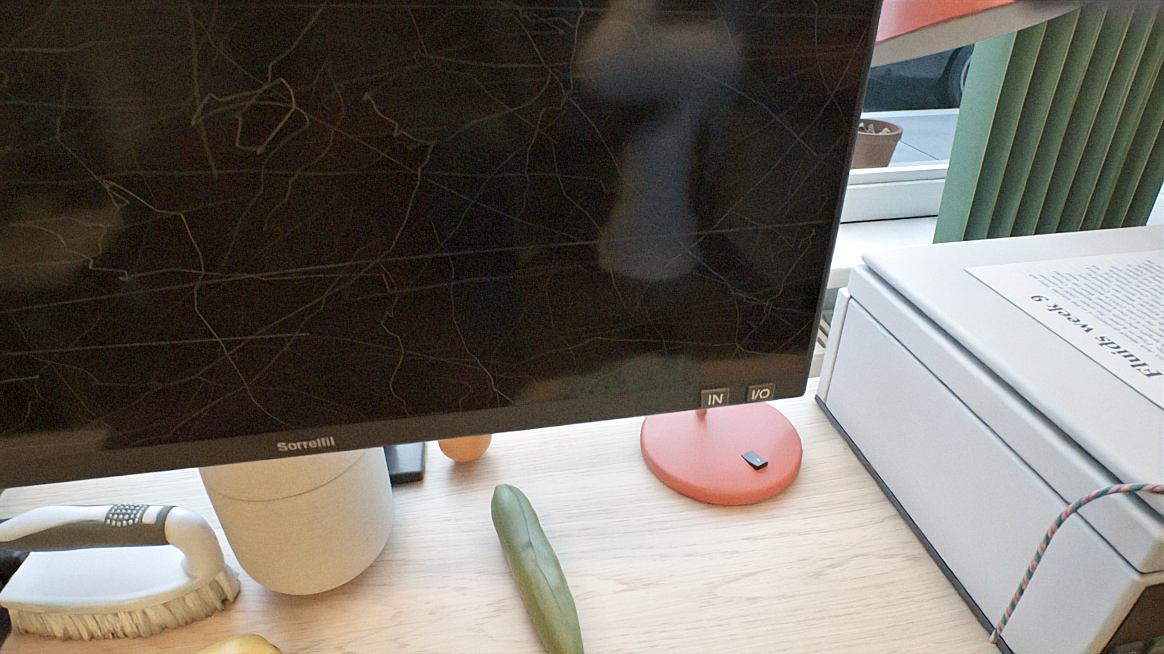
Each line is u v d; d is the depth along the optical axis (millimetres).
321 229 277
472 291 304
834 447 626
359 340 307
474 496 580
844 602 483
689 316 330
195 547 451
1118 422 375
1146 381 405
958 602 480
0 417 297
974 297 502
